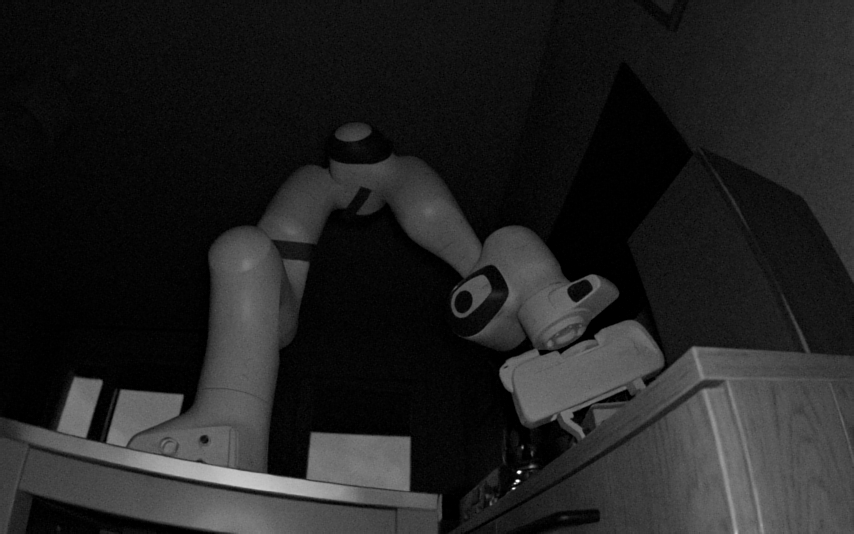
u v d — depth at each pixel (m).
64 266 2.954
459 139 2.069
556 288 0.523
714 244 0.373
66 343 3.502
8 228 2.542
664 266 0.452
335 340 3.670
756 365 0.217
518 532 0.398
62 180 2.225
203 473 0.321
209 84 1.793
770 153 0.547
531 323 0.542
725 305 0.356
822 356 0.223
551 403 0.489
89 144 2.024
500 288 0.571
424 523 0.365
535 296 0.538
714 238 0.373
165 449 0.479
